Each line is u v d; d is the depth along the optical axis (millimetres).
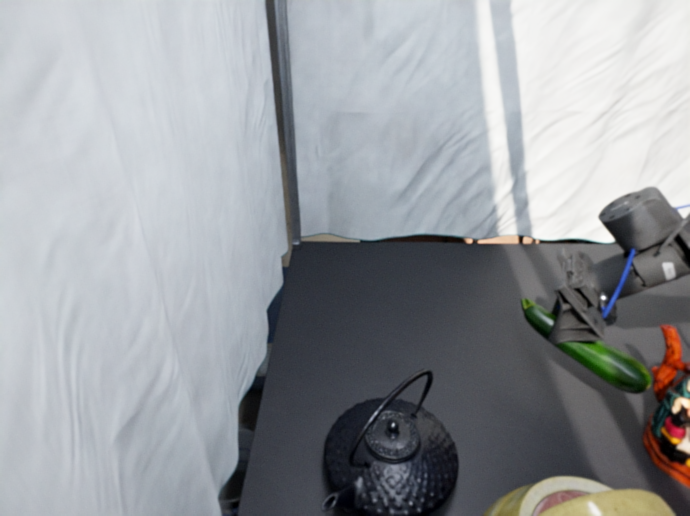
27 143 258
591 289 654
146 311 364
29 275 266
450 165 1087
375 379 812
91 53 297
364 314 949
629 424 740
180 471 458
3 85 241
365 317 941
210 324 551
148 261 362
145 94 381
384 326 920
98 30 326
